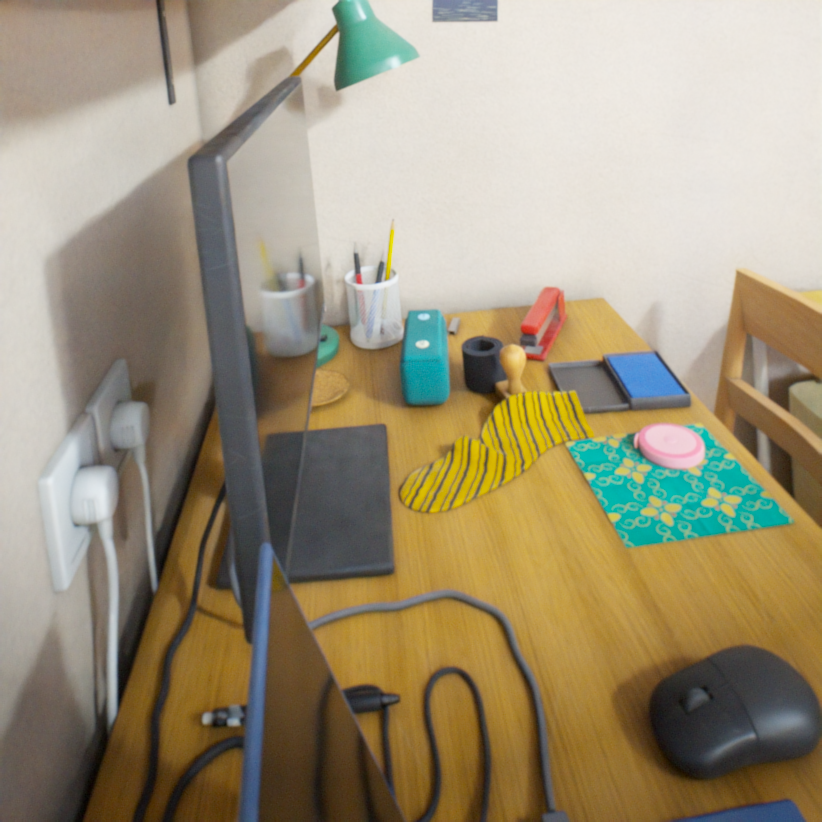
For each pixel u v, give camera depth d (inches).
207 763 18.90
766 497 26.51
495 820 16.99
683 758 17.40
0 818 15.74
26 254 19.57
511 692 20.09
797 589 22.53
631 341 39.34
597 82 44.94
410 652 21.64
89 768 20.30
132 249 28.63
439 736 19.07
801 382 47.30
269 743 11.02
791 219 46.23
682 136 45.46
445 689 20.36
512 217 45.57
